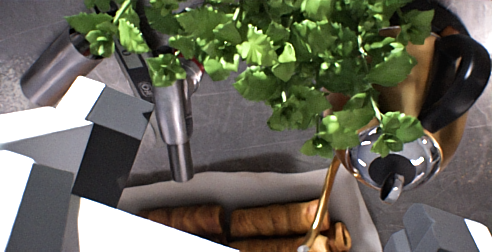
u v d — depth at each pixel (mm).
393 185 524
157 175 863
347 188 806
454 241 116
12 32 709
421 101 543
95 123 102
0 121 91
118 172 106
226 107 760
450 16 619
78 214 68
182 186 858
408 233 125
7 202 64
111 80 728
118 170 106
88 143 104
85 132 101
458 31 587
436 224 119
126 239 67
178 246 70
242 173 811
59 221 62
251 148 796
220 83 738
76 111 103
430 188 783
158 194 882
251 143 790
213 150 811
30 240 58
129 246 66
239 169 825
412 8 613
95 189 108
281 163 803
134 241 67
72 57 653
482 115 697
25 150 90
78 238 64
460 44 535
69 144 99
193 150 818
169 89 569
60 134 96
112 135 103
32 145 91
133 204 911
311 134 762
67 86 689
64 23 687
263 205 860
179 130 592
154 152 834
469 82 500
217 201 872
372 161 549
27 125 93
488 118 698
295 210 813
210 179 841
